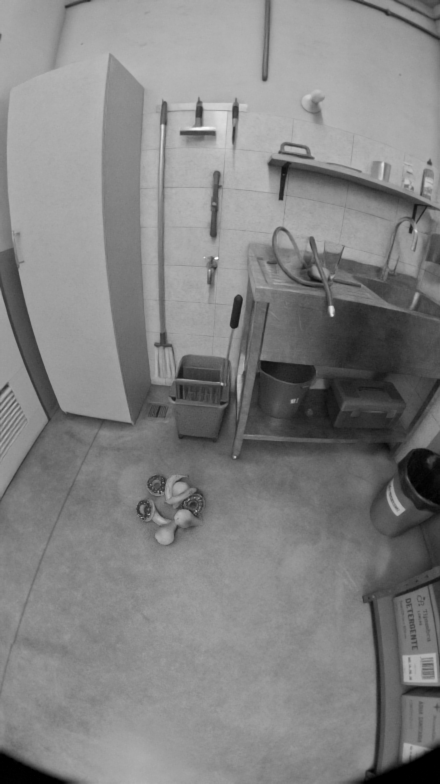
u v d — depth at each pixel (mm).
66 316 1003
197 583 747
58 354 1126
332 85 630
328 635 542
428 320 722
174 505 994
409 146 728
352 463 1230
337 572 760
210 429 1249
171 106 773
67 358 1135
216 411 1158
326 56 527
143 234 1160
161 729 235
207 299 1344
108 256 872
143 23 447
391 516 815
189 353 1548
